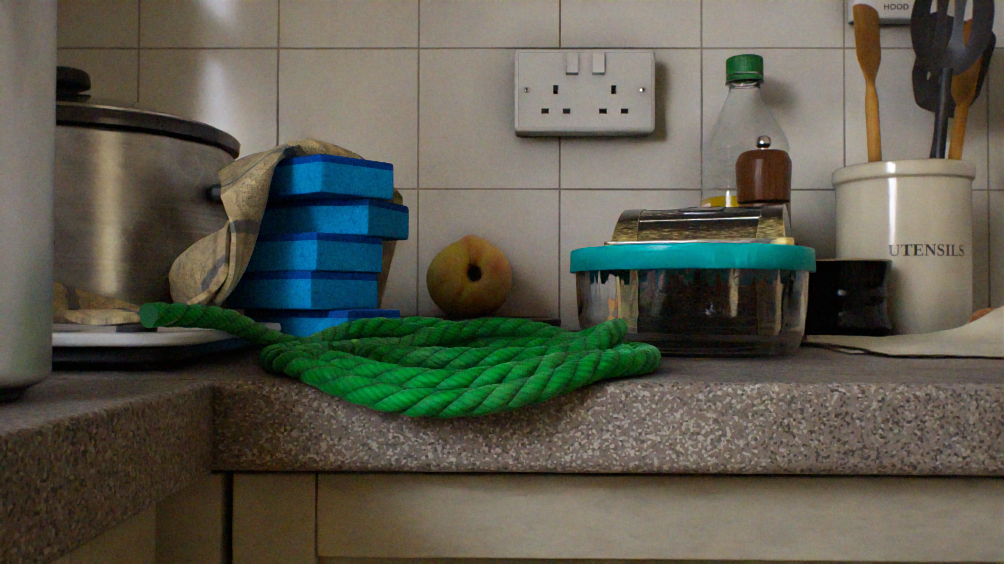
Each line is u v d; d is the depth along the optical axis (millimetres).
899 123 951
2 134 268
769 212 659
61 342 386
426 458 362
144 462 293
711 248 489
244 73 963
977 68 830
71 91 778
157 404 304
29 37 277
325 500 385
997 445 359
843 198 842
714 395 361
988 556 380
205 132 735
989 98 950
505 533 383
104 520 264
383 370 353
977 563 388
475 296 850
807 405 360
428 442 362
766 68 954
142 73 965
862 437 360
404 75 960
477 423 362
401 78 960
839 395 361
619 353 373
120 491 275
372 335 515
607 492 383
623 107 922
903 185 796
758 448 360
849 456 360
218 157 761
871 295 747
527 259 954
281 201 658
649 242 671
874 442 360
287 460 363
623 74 922
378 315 645
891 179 800
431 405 338
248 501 385
